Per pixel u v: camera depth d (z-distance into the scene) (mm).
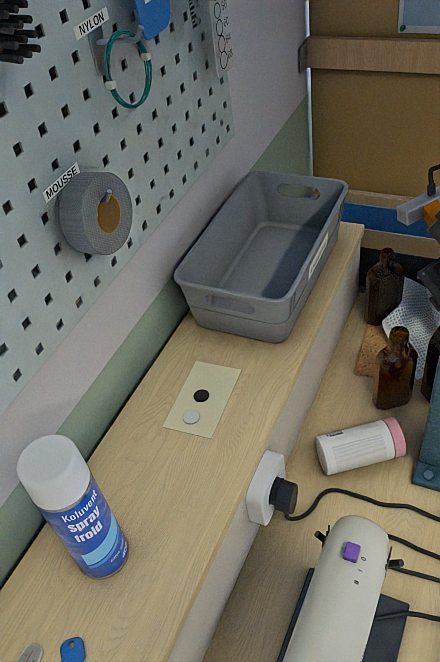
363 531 608
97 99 626
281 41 1104
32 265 590
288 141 1253
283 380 811
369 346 1044
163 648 588
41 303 615
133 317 831
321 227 1028
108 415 825
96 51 605
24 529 705
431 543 787
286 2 1086
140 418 797
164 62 726
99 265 694
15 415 648
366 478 867
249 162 1088
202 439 760
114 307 782
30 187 595
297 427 917
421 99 1210
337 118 1316
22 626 621
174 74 752
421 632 712
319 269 934
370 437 848
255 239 1040
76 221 576
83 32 584
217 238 939
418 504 828
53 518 550
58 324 683
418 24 1113
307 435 933
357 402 966
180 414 792
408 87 1204
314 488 867
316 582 585
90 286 686
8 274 563
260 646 725
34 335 615
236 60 952
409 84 1199
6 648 607
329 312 950
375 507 834
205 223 975
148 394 825
